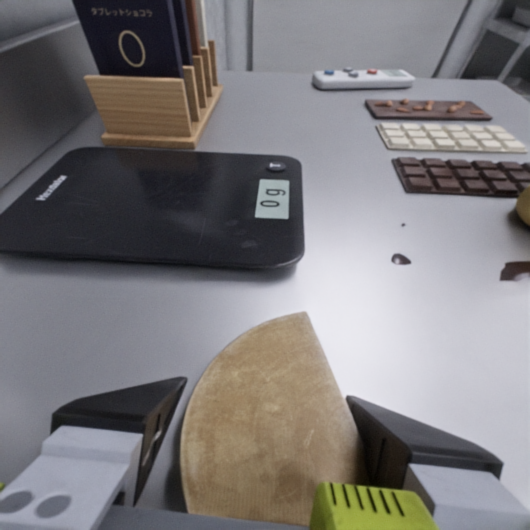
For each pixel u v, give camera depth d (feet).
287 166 0.945
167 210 0.781
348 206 0.900
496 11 4.193
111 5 0.850
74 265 0.719
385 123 1.261
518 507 0.249
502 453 0.468
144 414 0.305
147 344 0.583
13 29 1.037
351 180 0.999
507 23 4.017
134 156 0.971
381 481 0.336
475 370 0.558
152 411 0.318
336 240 0.796
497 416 0.504
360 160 1.092
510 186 0.946
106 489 0.237
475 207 0.908
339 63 4.949
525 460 0.462
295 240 0.711
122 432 0.290
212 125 1.276
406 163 1.035
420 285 0.696
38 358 0.559
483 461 0.288
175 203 0.803
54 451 0.266
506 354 0.581
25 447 0.462
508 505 0.250
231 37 4.763
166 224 0.743
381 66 4.949
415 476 0.275
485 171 1.006
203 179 0.885
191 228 0.734
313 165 1.062
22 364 0.551
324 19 4.480
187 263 0.669
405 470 0.292
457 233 0.824
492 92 1.630
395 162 1.064
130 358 0.563
